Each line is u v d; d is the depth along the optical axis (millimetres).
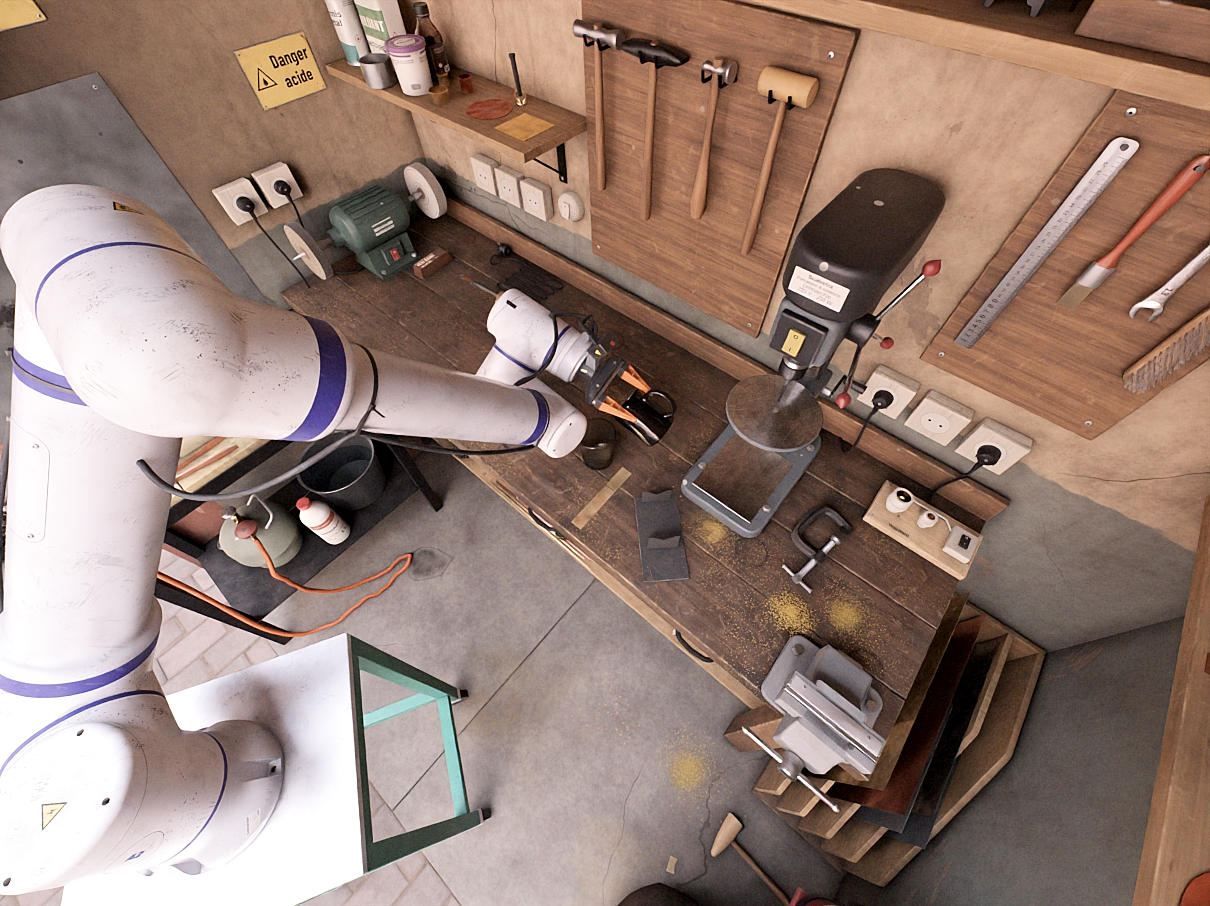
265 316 423
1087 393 733
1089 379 719
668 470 1073
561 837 1383
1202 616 582
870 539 979
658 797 1434
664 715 1554
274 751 773
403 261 1473
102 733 565
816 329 635
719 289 1079
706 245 1025
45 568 511
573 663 1643
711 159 892
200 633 1702
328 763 783
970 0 465
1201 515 751
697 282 1108
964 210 703
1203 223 545
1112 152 547
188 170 1128
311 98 1236
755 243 945
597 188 1072
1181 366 639
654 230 1093
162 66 1007
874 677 840
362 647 943
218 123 1124
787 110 755
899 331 886
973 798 1067
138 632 633
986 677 1134
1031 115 594
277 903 689
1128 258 606
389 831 1393
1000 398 842
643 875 1336
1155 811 487
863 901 1184
